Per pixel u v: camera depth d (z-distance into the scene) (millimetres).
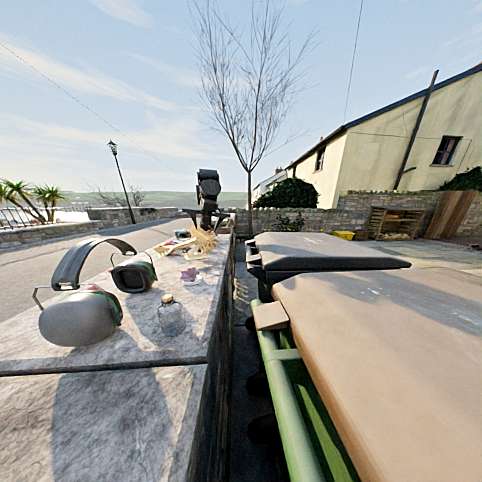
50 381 214
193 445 169
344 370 177
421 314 243
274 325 270
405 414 134
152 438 162
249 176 3617
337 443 178
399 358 171
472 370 160
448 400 134
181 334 291
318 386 185
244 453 646
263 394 826
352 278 360
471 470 103
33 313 342
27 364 238
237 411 777
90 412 183
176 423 173
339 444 174
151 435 164
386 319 230
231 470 604
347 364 181
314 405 230
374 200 4625
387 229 4999
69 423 173
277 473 547
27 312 345
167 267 595
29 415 179
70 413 181
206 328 309
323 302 276
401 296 292
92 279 498
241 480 582
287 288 350
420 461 113
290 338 310
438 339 197
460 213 4574
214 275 535
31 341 273
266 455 641
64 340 234
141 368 237
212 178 559
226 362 765
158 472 142
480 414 125
